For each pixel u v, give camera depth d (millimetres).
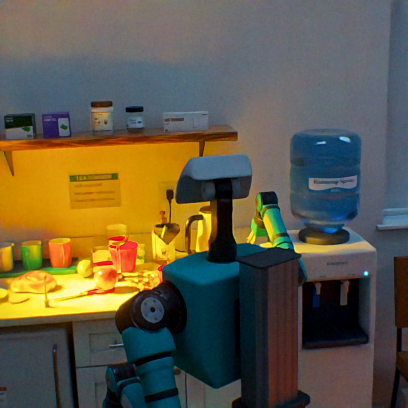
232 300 1558
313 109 2751
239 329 1580
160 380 1475
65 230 2738
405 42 2822
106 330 2239
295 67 2703
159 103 2669
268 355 1509
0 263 2572
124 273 2548
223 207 1588
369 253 2522
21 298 2302
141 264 2643
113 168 2705
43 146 2456
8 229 2708
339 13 2676
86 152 2677
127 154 2699
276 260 1490
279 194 2816
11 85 2583
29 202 2694
